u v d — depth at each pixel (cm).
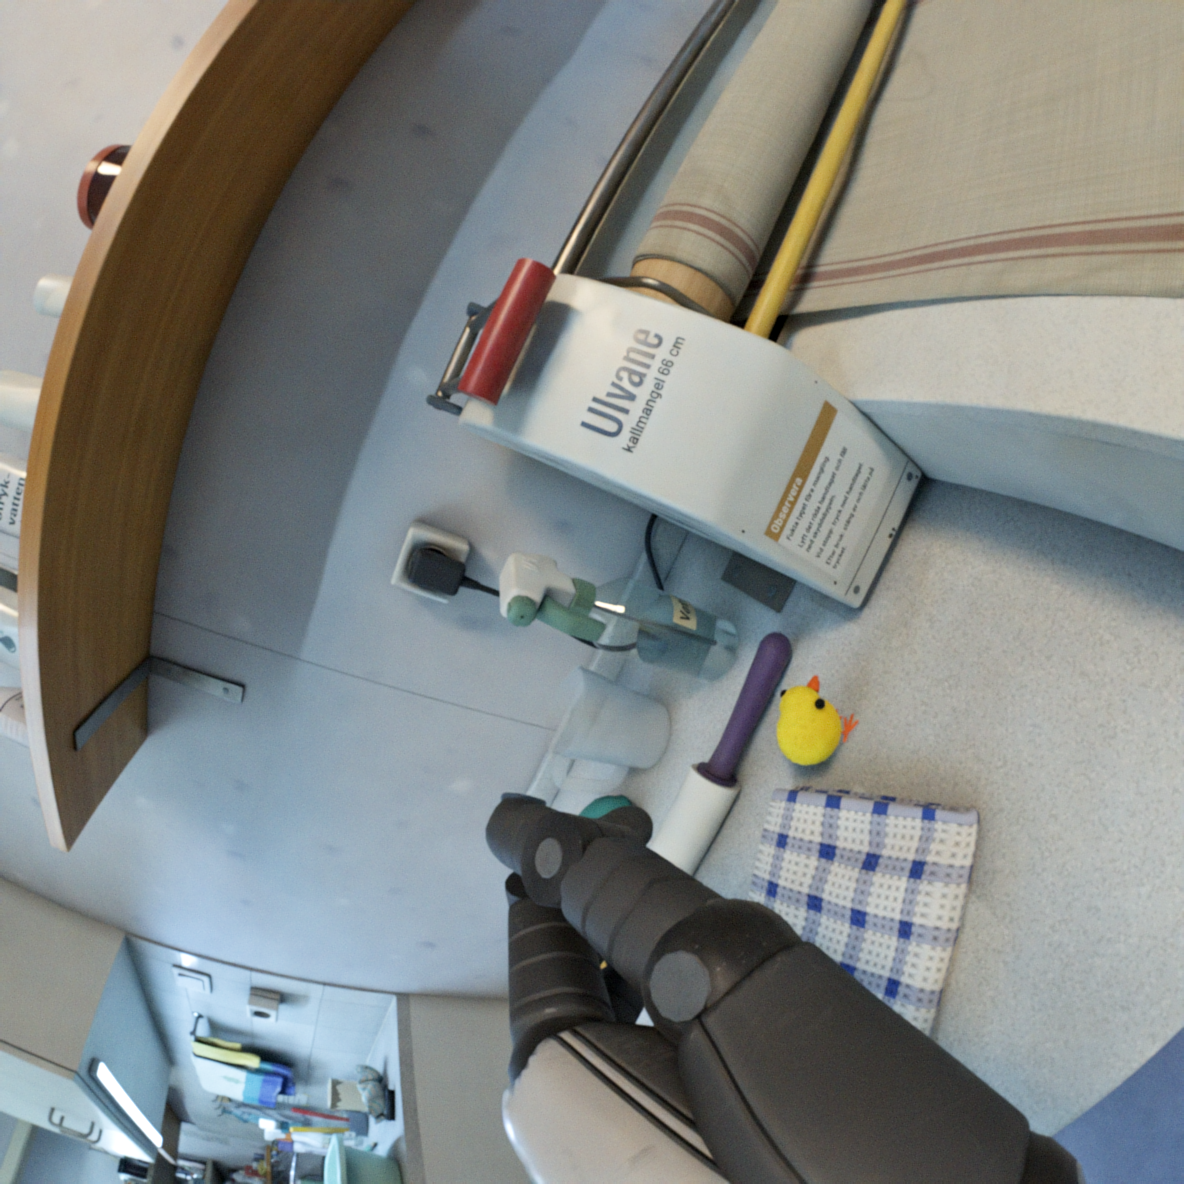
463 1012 84.9
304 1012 79.2
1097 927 12.4
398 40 27.0
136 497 34.6
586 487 54.0
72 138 19.5
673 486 26.0
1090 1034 10.1
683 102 33.3
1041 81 9.7
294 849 63.0
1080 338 11.8
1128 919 11.2
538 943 10.9
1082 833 15.0
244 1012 75.9
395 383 44.5
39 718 26.4
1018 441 17.1
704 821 36.8
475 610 56.4
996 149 14.2
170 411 35.0
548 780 66.9
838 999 5.6
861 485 27.4
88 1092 35.4
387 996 81.6
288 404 42.3
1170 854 10.4
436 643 56.7
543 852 11.4
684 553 57.3
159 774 53.0
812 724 28.3
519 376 27.4
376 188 35.4
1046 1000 13.0
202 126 16.8
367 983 79.7
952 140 17.2
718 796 36.5
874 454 26.8
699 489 25.6
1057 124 9.9
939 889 19.2
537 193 39.4
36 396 20.8
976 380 17.1
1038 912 15.6
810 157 30.0
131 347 24.8
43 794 28.5
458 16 26.8
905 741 26.5
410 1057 70.6
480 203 38.7
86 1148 108.8
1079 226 10.7
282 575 48.8
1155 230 7.2
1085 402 11.9
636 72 34.2
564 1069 6.6
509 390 27.8
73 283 16.7
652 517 55.0
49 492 21.8
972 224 16.8
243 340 38.2
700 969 6.8
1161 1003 7.9
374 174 34.6
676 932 7.7
